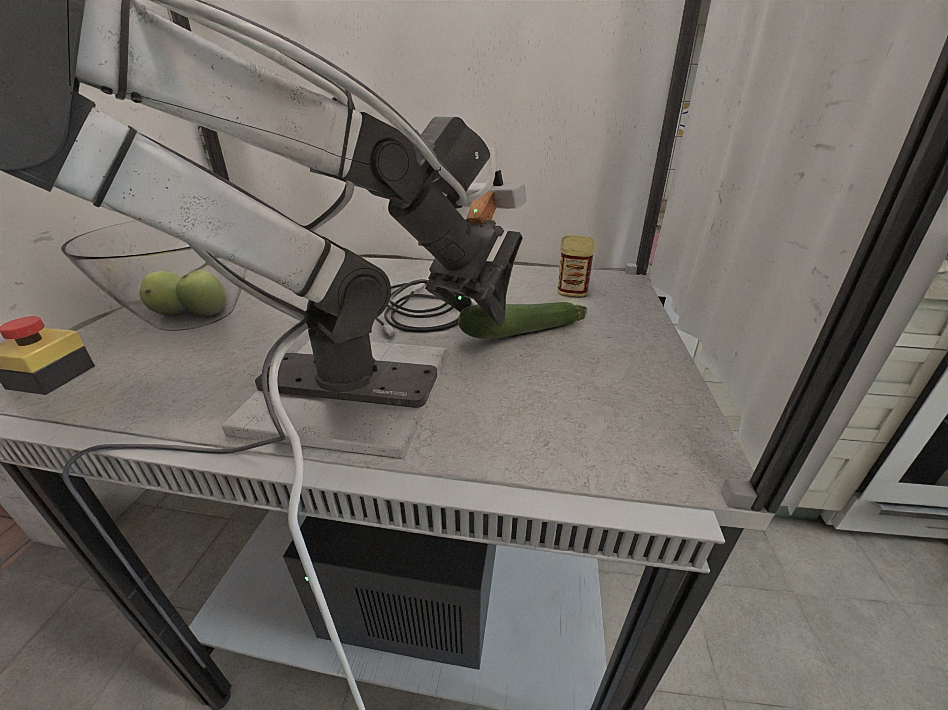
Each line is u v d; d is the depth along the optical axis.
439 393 0.485
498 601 0.937
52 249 0.599
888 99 0.256
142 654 1.032
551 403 0.468
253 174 0.888
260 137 0.313
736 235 0.504
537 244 0.874
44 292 0.590
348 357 0.433
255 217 0.332
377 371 0.481
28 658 1.010
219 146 0.853
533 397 0.478
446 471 0.380
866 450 1.145
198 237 0.312
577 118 0.739
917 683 0.961
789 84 0.380
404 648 0.821
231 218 0.322
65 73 0.221
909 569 1.220
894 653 1.022
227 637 0.863
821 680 0.979
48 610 1.117
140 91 0.258
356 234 0.926
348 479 0.375
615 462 0.389
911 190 0.210
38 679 0.971
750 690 0.967
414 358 0.525
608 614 1.132
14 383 0.477
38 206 0.574
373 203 0.892
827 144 0.338
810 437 0.295
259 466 0.388
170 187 0.289
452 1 0.682
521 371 0.525
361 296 0.403
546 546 0.358
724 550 0.382
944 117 0.192
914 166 0.207
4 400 0.469
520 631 0.880
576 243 0.741
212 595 0.941
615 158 0.758
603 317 0.661
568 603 0.932
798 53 0.368
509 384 0.501
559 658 0.834
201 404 0.466
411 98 0.766
